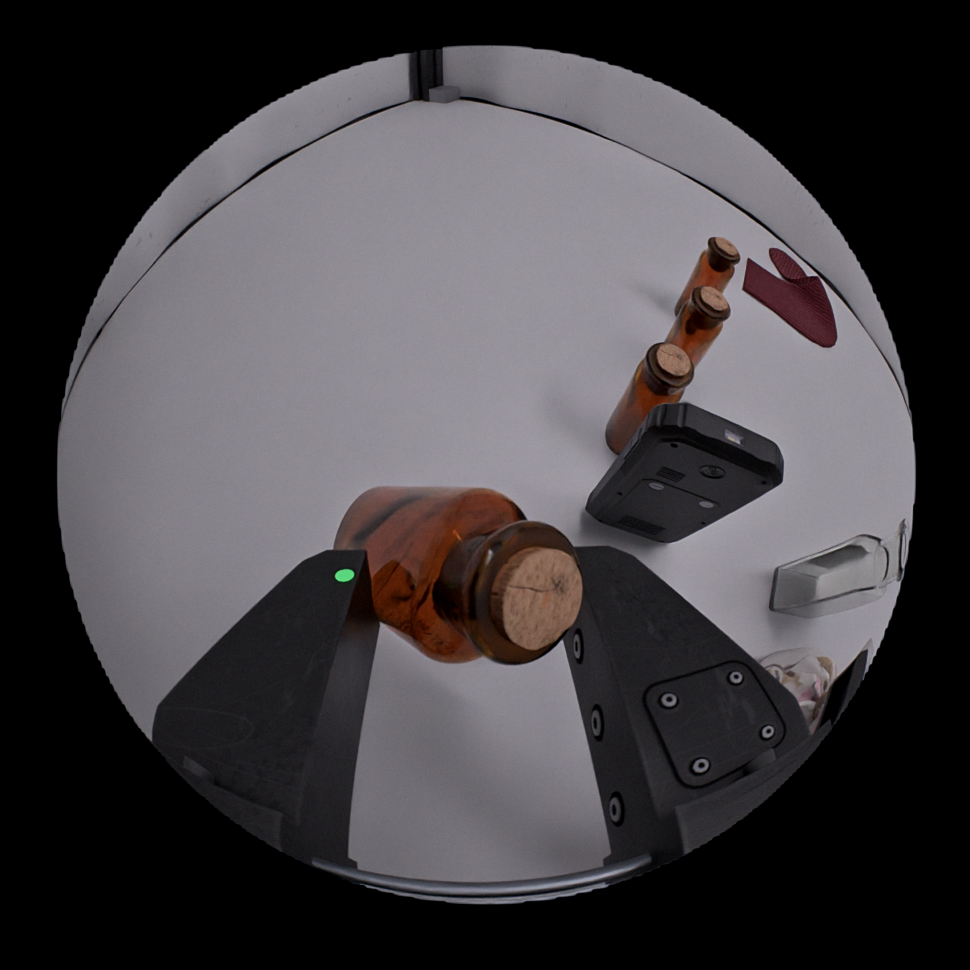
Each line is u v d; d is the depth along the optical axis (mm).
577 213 359
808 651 179
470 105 480
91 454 276
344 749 64
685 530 214
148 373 303
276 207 379
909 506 256
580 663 87
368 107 474
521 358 298
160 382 298
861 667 95
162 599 236
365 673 89
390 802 198
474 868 177
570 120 454
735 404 288
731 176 360
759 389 294
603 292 321
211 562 248
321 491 265
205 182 350
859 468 272
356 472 269
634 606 81
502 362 296
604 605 82
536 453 274
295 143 432
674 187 394
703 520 194
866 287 277
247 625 73
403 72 416
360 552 99
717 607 239
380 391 289
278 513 260
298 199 381
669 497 184
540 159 400
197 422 283
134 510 258
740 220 381
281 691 59
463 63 405
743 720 51
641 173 400
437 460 272
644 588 86
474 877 172
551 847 184
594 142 428
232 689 57
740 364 301
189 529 255
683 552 252
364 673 88
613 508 223
